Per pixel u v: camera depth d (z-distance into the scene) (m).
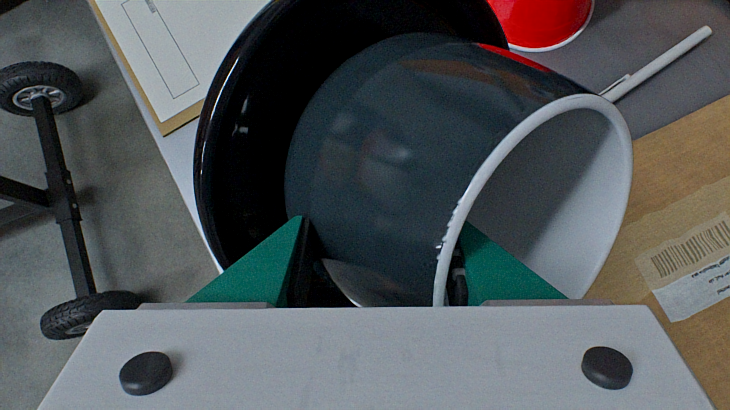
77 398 0.065
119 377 0.066
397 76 0.136
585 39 0.424
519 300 0.101
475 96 0.123
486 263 0.122
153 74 0.441
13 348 1.320
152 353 0.069
